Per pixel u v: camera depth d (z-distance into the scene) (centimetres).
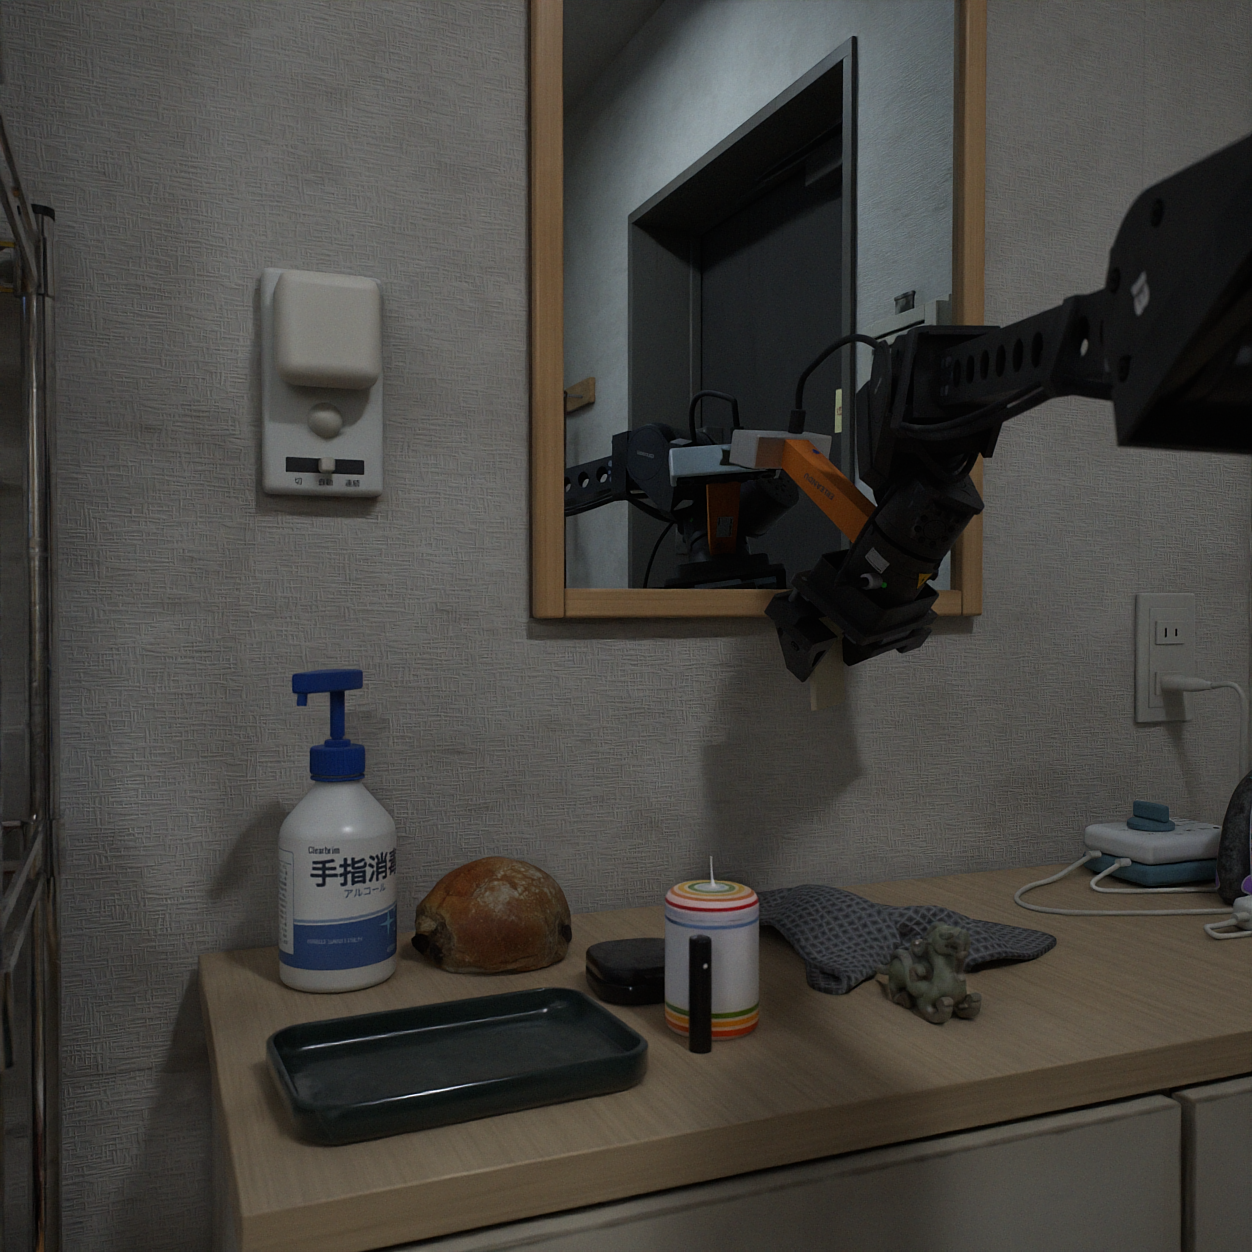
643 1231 49.9
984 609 102.7
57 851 71.6
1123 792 108.9
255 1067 58.8
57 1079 72.2
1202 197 32.3
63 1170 76.2
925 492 77.0
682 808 92.2
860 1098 55.0
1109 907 89.6
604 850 89.8
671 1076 57.5
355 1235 46.2
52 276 71.0
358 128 82.0
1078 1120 59.0
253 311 79.6
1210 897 92.7
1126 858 96.1
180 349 77.9
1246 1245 62.9
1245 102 113.0
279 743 80.7
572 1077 54.3
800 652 82.6
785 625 81.8
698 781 92.6
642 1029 63.9
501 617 86.4
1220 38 111.6
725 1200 51.3
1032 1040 62.3
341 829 69.6
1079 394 48.3
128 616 77.0
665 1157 51.2
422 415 84.0
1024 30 103.2
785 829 95.6
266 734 80.4
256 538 79.9
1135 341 36.6
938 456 81.2
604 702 89.6
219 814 79.3
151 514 77.5
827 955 73.7
